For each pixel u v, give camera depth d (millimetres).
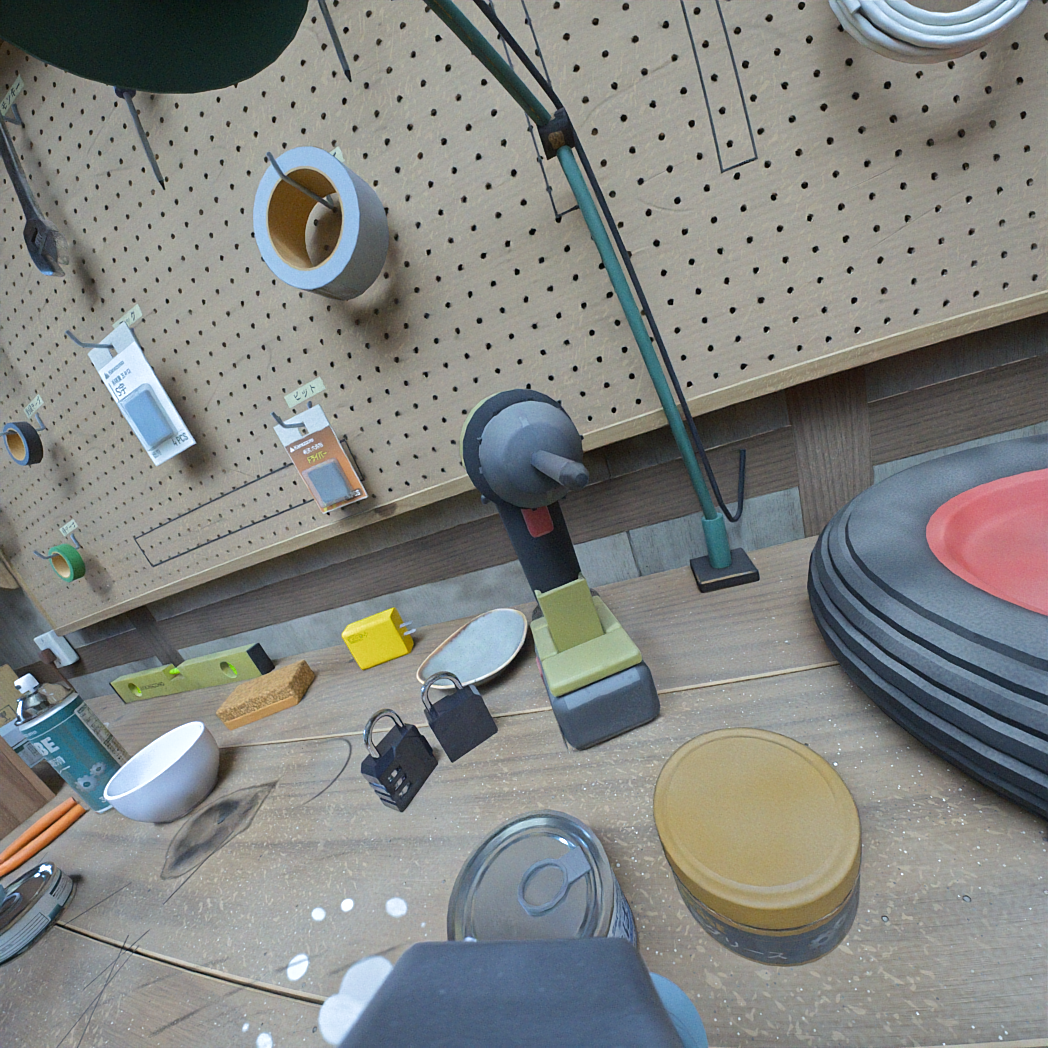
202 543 567
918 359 360
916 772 196
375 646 513
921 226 294
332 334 415
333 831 297
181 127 353
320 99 329
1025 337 333
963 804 175
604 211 311
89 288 439
